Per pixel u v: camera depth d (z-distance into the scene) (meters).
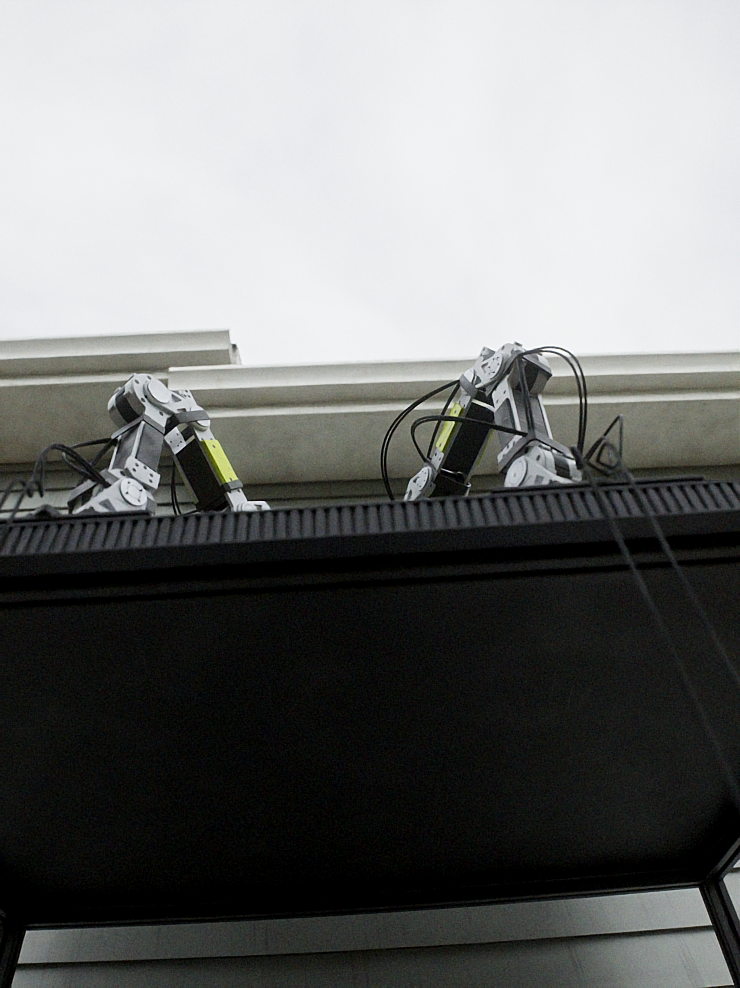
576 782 1.043
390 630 0.776
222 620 0.752
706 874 1.244
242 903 1.273
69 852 1.134
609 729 0.943
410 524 0.644
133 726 0.885
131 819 1.060
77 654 0.782
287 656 0.800
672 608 0.775
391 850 1.177
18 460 2.780
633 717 0.926
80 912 1.270
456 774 1.006
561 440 2.588
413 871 1.245
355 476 2.659
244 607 0.740
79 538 0.654
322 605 0.743
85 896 1.266
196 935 1.489
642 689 0.881
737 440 2.625
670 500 0.653
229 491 1.083
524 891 1.259
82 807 1.028
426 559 0.664
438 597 0.743
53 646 0.770
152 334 2.595
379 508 0.670
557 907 1.522
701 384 2.533
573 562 0.660
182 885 1.245
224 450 2.550
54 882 1.217
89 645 0.772
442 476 1.147
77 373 2.605
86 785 0.984
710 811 1.141
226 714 0.875
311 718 0.889
